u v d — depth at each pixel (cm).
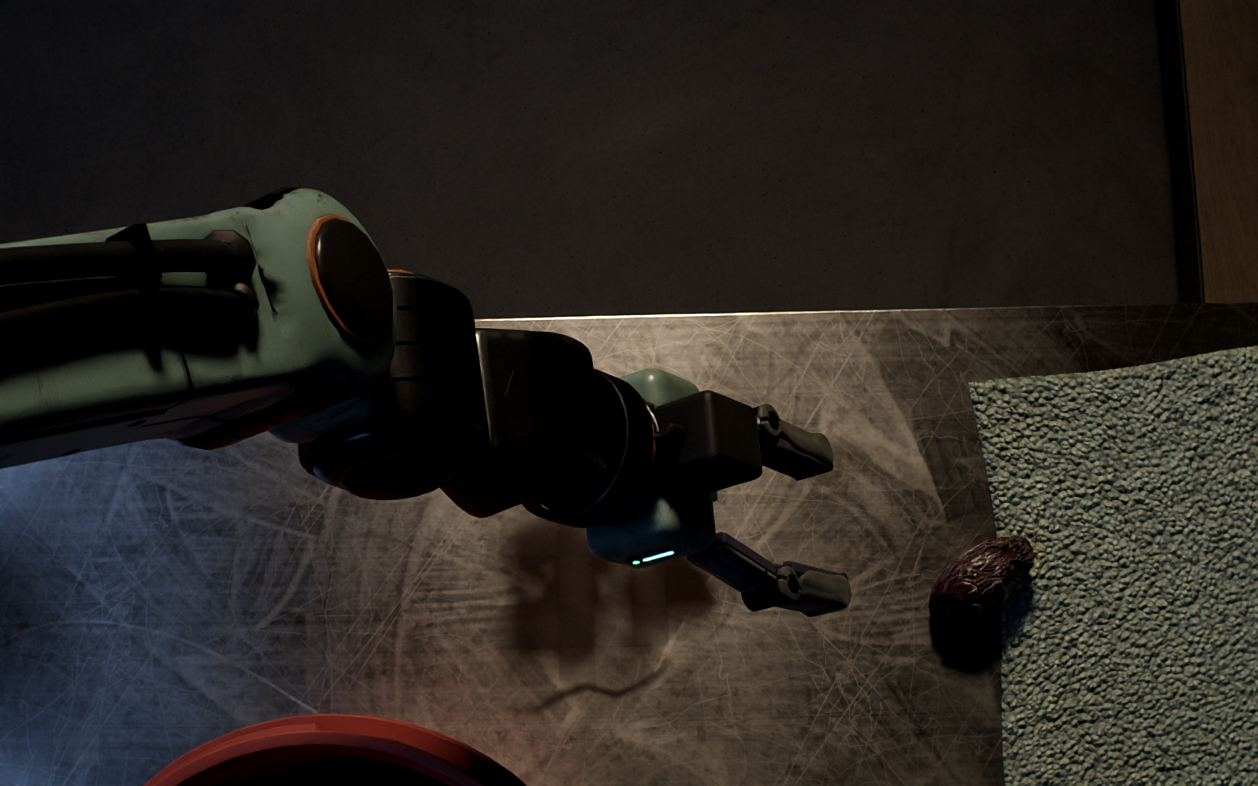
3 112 172.1
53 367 34.3
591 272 169.2
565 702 74.1
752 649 74.4
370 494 46.6
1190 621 74.4
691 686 74.2
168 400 36.6
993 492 75.3
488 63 172.5
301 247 40.4
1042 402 75.8
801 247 169.4
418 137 171.4
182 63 172.7
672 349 76.5
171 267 36.6
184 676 74.4
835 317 76.6
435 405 45.0
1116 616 74.5
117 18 173.5
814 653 74.4
